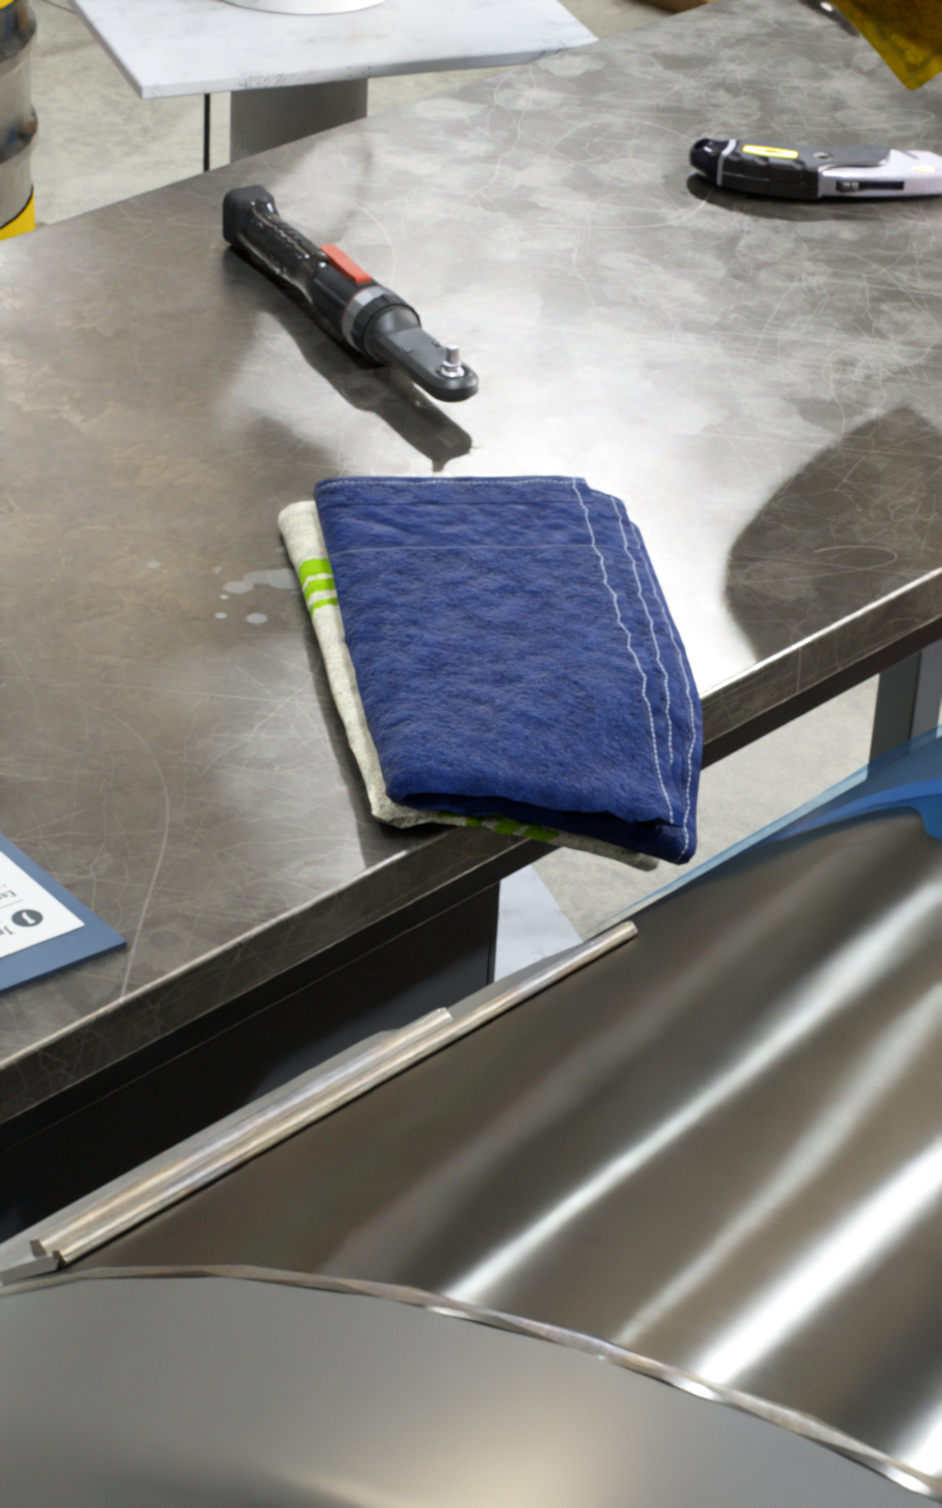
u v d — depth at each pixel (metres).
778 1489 0.681
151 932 1.432
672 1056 0.873
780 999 0.891
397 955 1.659
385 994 1.665
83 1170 1.550
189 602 1.661
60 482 1.758
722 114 2.219
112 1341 0.826
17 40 3.597
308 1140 0.921
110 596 1.663
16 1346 0.859
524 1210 0.801
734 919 0.987
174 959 1.417
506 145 2.158
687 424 1.845
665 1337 0.728
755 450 1.823
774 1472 0.684
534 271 2.000
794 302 1.982
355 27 2.496
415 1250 0.794
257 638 1.636
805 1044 0.856
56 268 1.974
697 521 1.754
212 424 1.819
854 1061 0.838
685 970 0.946
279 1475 0.745
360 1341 0.765
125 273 1.973
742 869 1.071
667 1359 0.720
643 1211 0.784
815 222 2.080
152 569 1.687
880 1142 0.794
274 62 2.431
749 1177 0.790
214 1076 1.592
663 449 1.819
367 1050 0.986
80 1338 0.837
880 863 0.986
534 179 2.114
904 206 2.107
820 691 1.755
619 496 1.772
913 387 1.896
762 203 2.100
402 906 1.505
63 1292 0.864
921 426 1.856
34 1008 1.384
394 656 1.565
